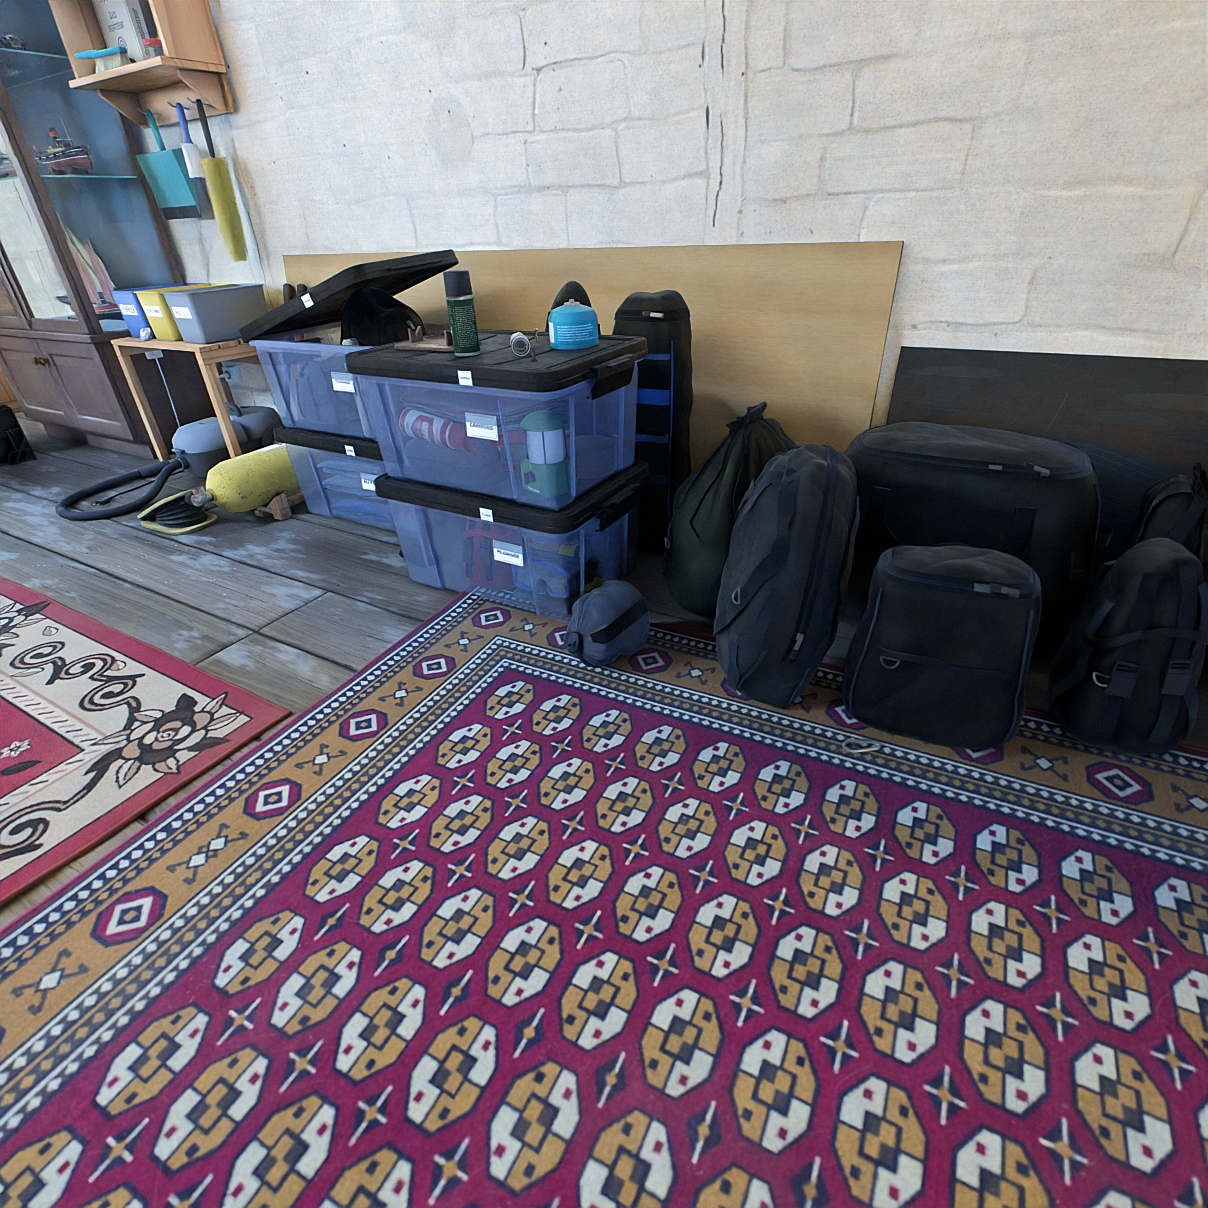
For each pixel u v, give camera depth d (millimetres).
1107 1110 701
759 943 877
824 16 1389
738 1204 649
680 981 839
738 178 1606
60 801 1156
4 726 1341
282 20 2045
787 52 1451
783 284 1639
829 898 929
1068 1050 752
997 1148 678
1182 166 1232
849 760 1156
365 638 1579
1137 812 1033
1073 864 959
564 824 1063
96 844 1075
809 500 1184
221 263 2694
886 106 1406
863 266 1540
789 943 875
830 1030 781
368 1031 804
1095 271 1357
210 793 1155
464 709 1323
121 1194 677
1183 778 1088
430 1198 663
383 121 2023
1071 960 840
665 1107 722
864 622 1157
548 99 1755
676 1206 650
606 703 1319
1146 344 1370
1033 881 938
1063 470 1219
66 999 853
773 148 1543
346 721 1307
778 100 1500
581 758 1189
